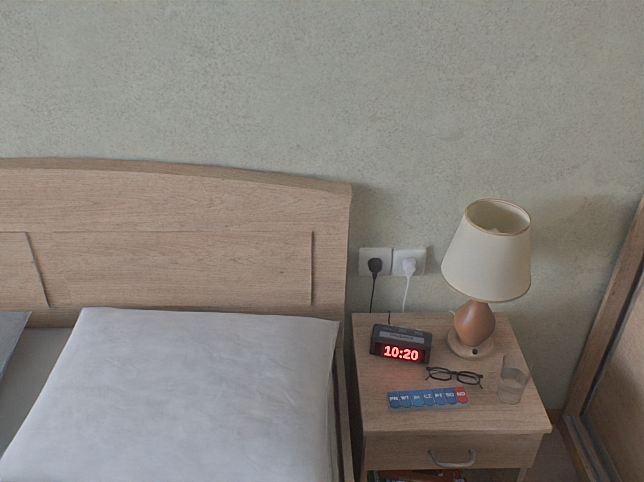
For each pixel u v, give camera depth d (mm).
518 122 1380
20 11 1209
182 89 1312
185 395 1243
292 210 1436
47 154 1392
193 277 1536
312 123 1367
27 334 1570
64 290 1556
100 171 1350
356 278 1630
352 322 1645
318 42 1262
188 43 1255
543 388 1910
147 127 1361
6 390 1414
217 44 1258
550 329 1761
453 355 1551
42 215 1424
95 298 1567
